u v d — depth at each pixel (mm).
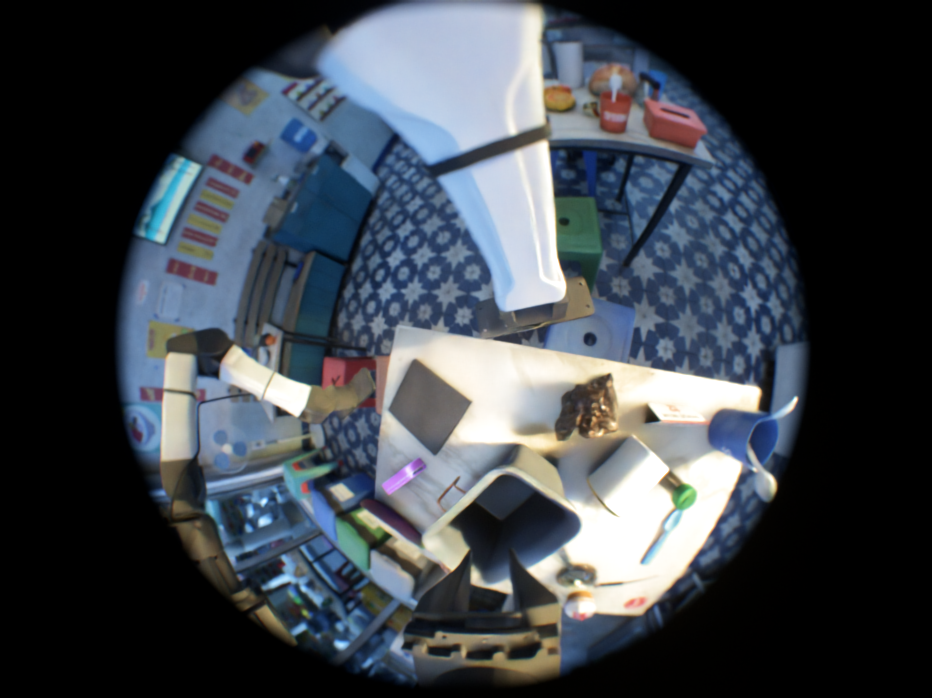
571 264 959
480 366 343
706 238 570
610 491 171
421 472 366
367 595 623
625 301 819
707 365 569
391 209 1681
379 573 624
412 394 375
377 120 1657
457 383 357
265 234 1150
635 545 168
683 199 628
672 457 183
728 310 509
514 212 76
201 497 76
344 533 757
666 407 196
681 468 170
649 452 160
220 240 793
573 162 979
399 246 1525
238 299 1082
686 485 126
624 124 219
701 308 606
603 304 505
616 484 170
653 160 702
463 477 328
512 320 194
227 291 971
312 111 922
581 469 249
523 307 173
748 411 94
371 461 1390
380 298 1527
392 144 2064
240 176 720
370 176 1732
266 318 1341
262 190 966
